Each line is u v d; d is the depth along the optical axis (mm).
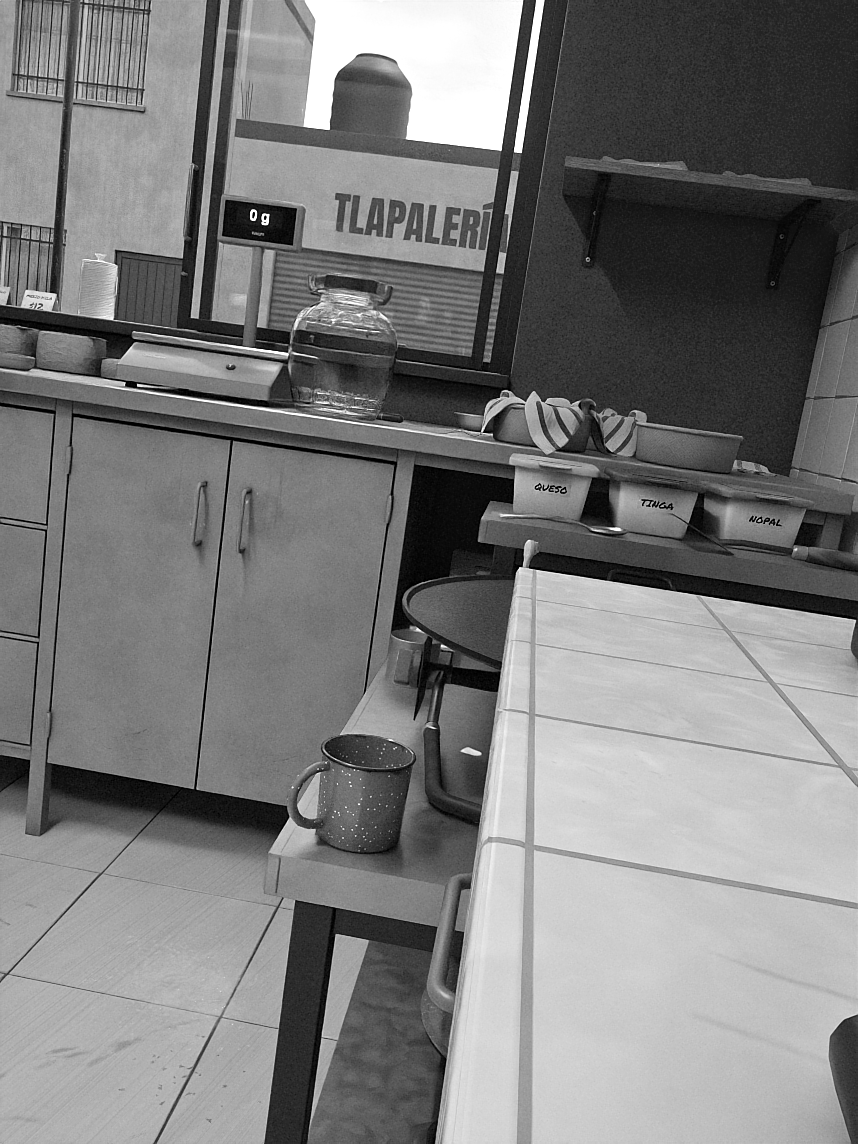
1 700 1949
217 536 1846
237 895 1876
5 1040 1404
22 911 1724
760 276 2170
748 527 1521
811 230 2143
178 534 1852
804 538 2034
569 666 433
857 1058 151
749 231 2158
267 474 1816
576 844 254
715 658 488
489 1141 147
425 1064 1234
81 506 1865
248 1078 1398
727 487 1565
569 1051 171
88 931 1693
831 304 2107
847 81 2088
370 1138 1100
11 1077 1336
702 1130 157
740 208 2073
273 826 2182
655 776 312
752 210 2075
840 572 1424
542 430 1746
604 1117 156
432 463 1779
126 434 1833
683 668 459
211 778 1926
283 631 1858
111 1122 1283
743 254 2167
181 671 1896
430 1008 1326
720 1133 157
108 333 2358
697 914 227
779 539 1523
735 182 1902
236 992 1587
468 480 2314
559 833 260
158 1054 1420
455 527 2336
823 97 2099
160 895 1838
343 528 1815
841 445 1887
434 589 1172
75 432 1844
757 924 226
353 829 796
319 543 1824
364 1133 1106
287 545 1832
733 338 2197
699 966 205
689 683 433
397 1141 1034
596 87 2145
